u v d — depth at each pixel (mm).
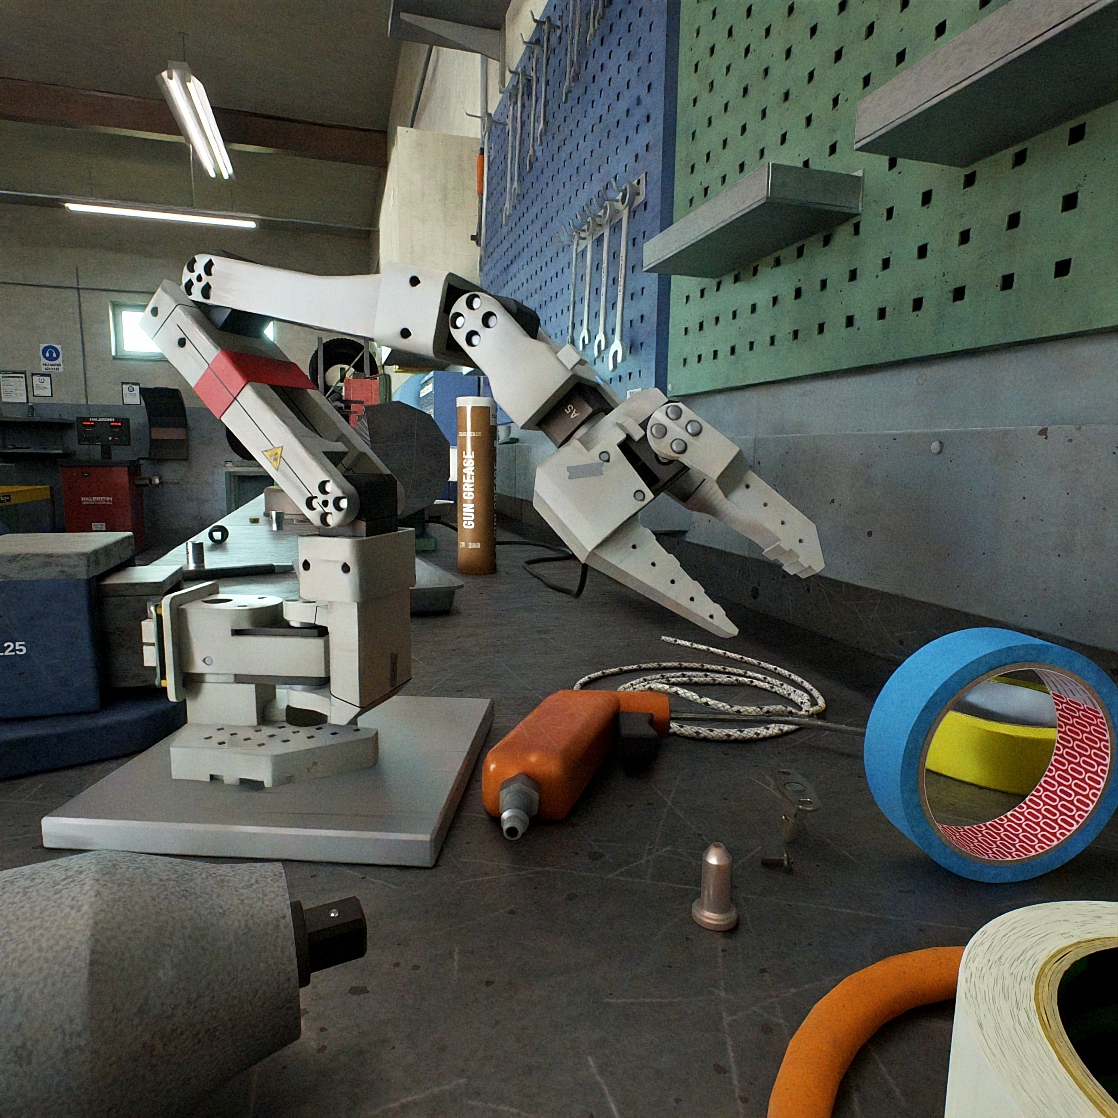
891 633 582
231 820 292
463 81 2384
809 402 704
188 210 4846
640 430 284
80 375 7391
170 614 338
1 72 4555
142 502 7469
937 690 265
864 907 264
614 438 282
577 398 288
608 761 387
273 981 166
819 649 618
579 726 351
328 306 304
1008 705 431
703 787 358
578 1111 181
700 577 885
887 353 575
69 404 7398
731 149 787
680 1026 208
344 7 3835
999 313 478
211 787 320
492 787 317
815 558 288
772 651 610
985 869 278
